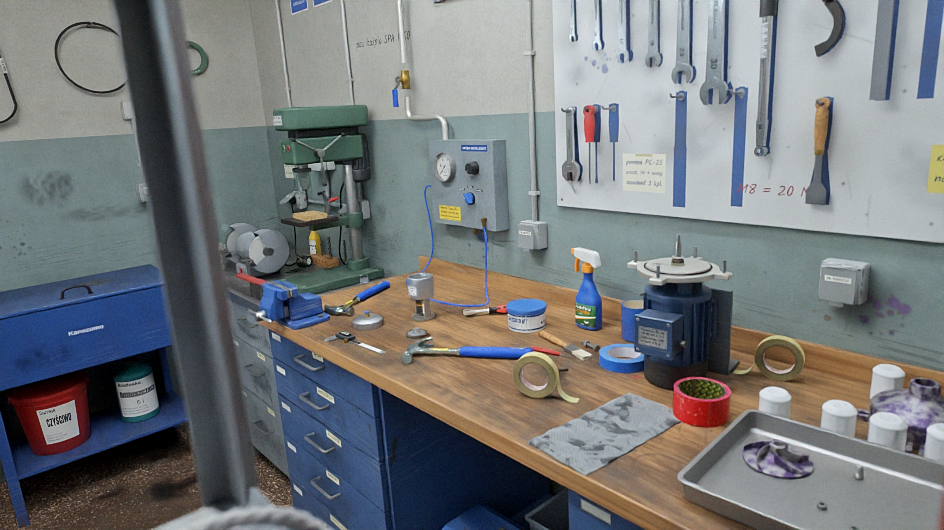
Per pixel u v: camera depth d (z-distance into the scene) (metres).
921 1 1.120
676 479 1.022
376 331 1.810
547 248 1.961
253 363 2.562
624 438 1.151
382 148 2.550
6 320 2.314
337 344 1.722
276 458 2.585
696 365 1.313
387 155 2.533
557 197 1.869
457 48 2.089
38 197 2.726
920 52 1.136
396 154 2.483
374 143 2.588
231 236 2.819
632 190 1.663
